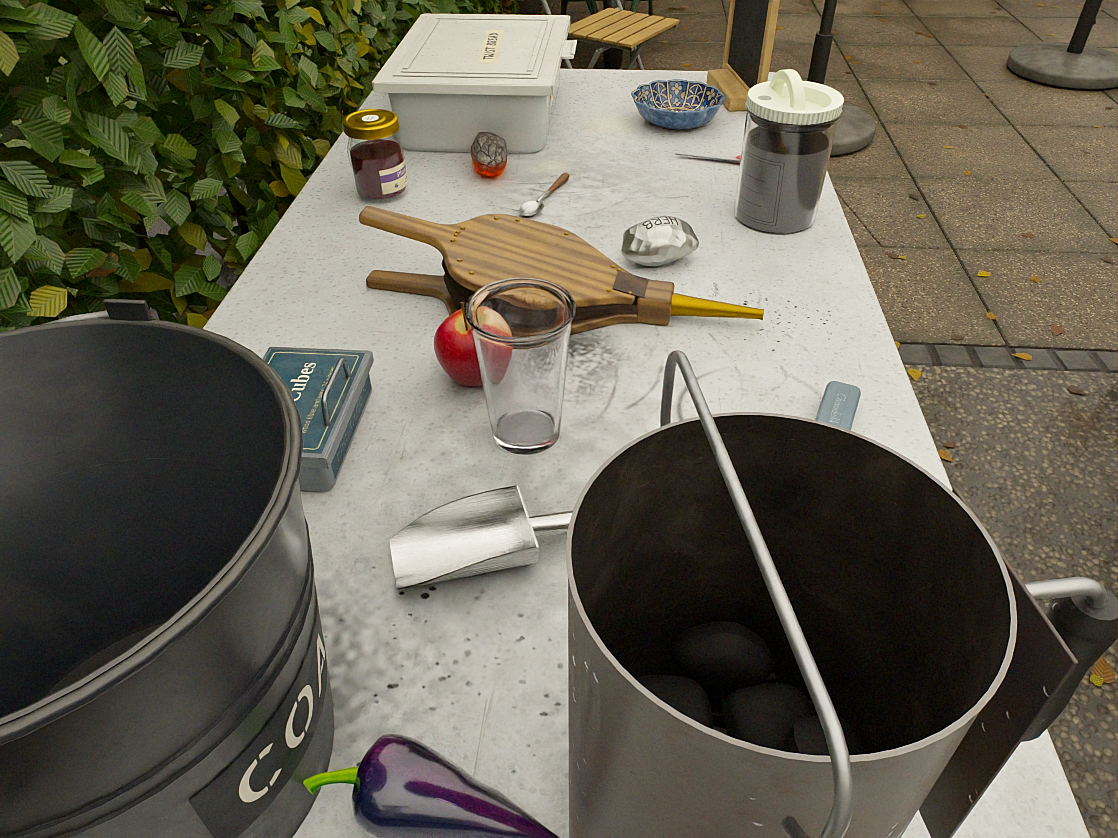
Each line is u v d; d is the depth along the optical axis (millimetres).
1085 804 1229
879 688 409
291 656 412
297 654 421
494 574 637
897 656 388
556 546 658
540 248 909
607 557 386
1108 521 1652
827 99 988
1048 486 1727
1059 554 1589
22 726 278
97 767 322
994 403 1933
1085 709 1344
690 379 334
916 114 3296
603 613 413
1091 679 1382
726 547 425
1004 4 4481
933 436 1848
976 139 3101
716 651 437
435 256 1010
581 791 370
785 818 265
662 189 1144
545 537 665
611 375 826
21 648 529
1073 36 3553
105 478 518
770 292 940
